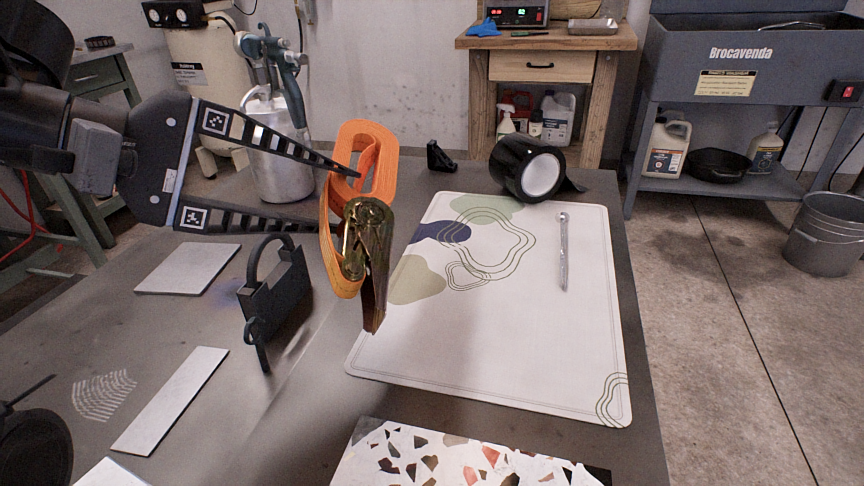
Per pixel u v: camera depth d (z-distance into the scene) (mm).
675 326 1650
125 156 262
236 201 760
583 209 687
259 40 623
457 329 485
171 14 2294
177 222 336
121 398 430
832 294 1761
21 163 276
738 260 1962
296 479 358
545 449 370
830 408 1349
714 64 1802
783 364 1490
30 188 2130
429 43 2538
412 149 2937
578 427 385
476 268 574
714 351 1546
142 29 2662
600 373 429
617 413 393
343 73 2770
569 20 2072
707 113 2372
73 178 247
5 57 258
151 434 393
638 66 2333
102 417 413
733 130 2386
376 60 2671
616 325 481
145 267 609
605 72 1937
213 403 421
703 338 1596
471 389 420
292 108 646
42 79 289
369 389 427
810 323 1638
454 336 477
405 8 2469
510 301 519
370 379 437
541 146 656
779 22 2039
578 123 2571
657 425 384
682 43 1791
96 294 565
